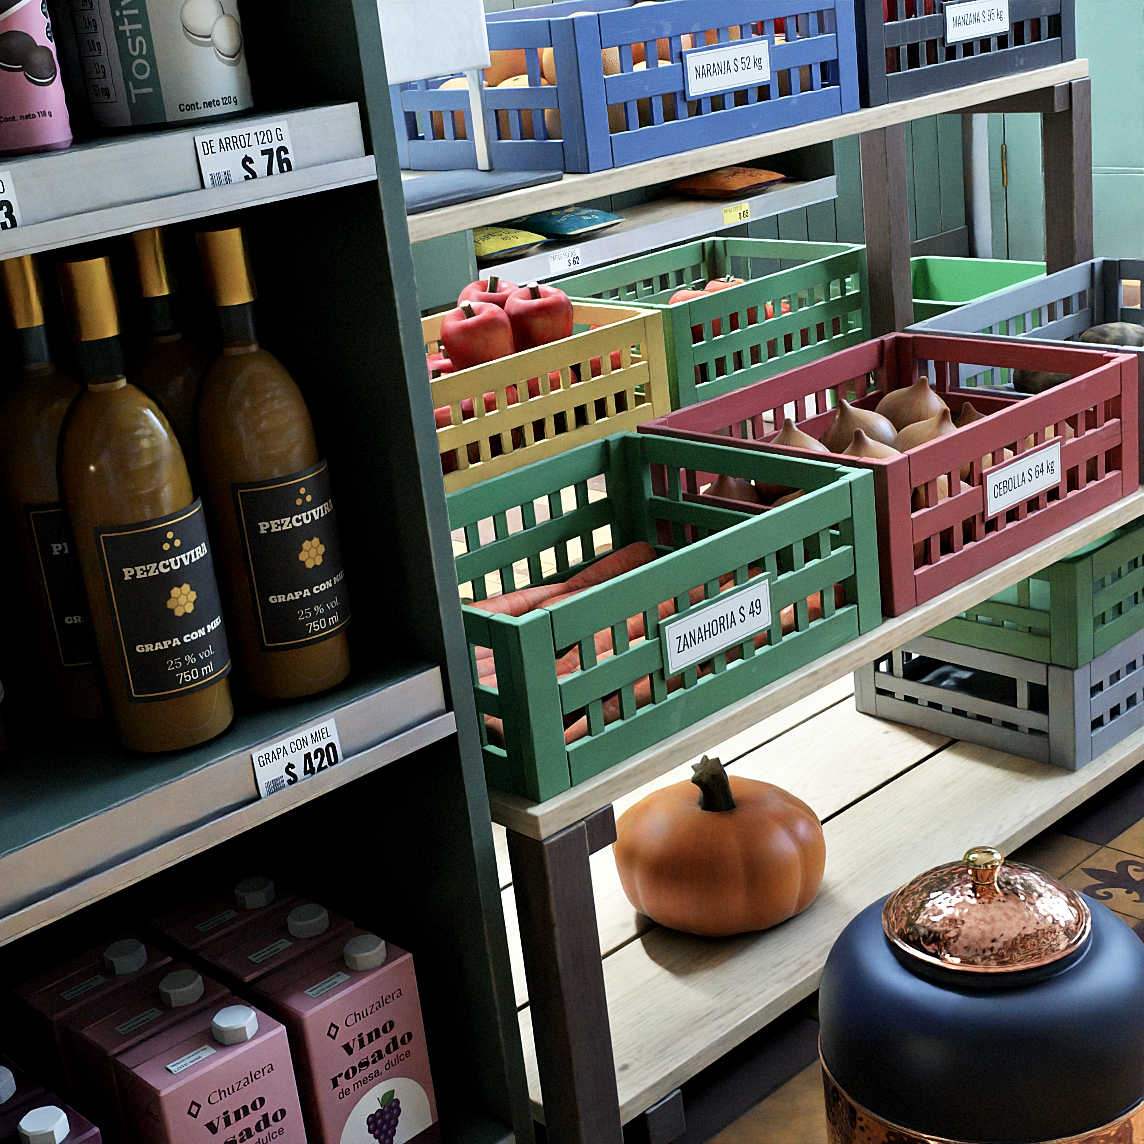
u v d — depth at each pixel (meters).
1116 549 1.781
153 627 1.032
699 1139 1.422
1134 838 1.786
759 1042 1.532
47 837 0.983
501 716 1.221
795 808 1.599
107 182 0.942
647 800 1.621
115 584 1.023
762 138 1.689
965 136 4.472
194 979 1.181
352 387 1.135
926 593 1.487
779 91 1.753
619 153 1.580
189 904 1.302
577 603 1.211
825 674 1.396
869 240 2.285
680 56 1.614
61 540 1.079
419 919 1.274
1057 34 2.012
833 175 3.711
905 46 1.828
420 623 1.160
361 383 1.126
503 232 3.234
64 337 1.394
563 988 1.247
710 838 1.550
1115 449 1.666
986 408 1.784
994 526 1.549
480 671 1.383
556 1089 1.290
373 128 1.044
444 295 3.168
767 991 1.499
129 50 0.977
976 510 1.517
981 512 1.526
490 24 1.592
